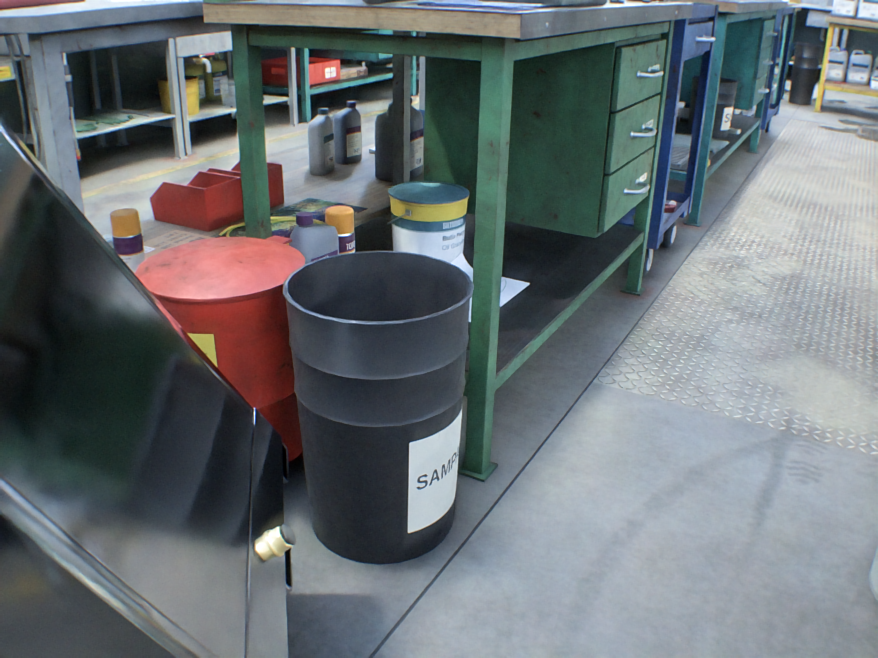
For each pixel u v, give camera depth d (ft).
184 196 7.109
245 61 4.661
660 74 6.171
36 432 2.005
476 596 4.057
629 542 4.455
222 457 3.001
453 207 6.109
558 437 5.449
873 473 5.065
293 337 3.876
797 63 20.135
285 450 3.726
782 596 4.041
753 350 6.752
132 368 2.732
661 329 7.105
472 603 4.011
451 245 6.267
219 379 3.436
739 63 12.447
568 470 5.095
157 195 7.293
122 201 10.527
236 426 3.307
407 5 3.997
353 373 3.686
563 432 5.508
